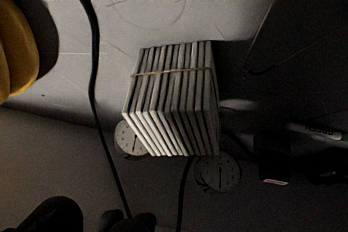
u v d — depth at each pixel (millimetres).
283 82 267
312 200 443
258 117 328
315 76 253
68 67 284
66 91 326
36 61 250
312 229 410
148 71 225
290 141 373
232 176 275
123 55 260
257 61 246
